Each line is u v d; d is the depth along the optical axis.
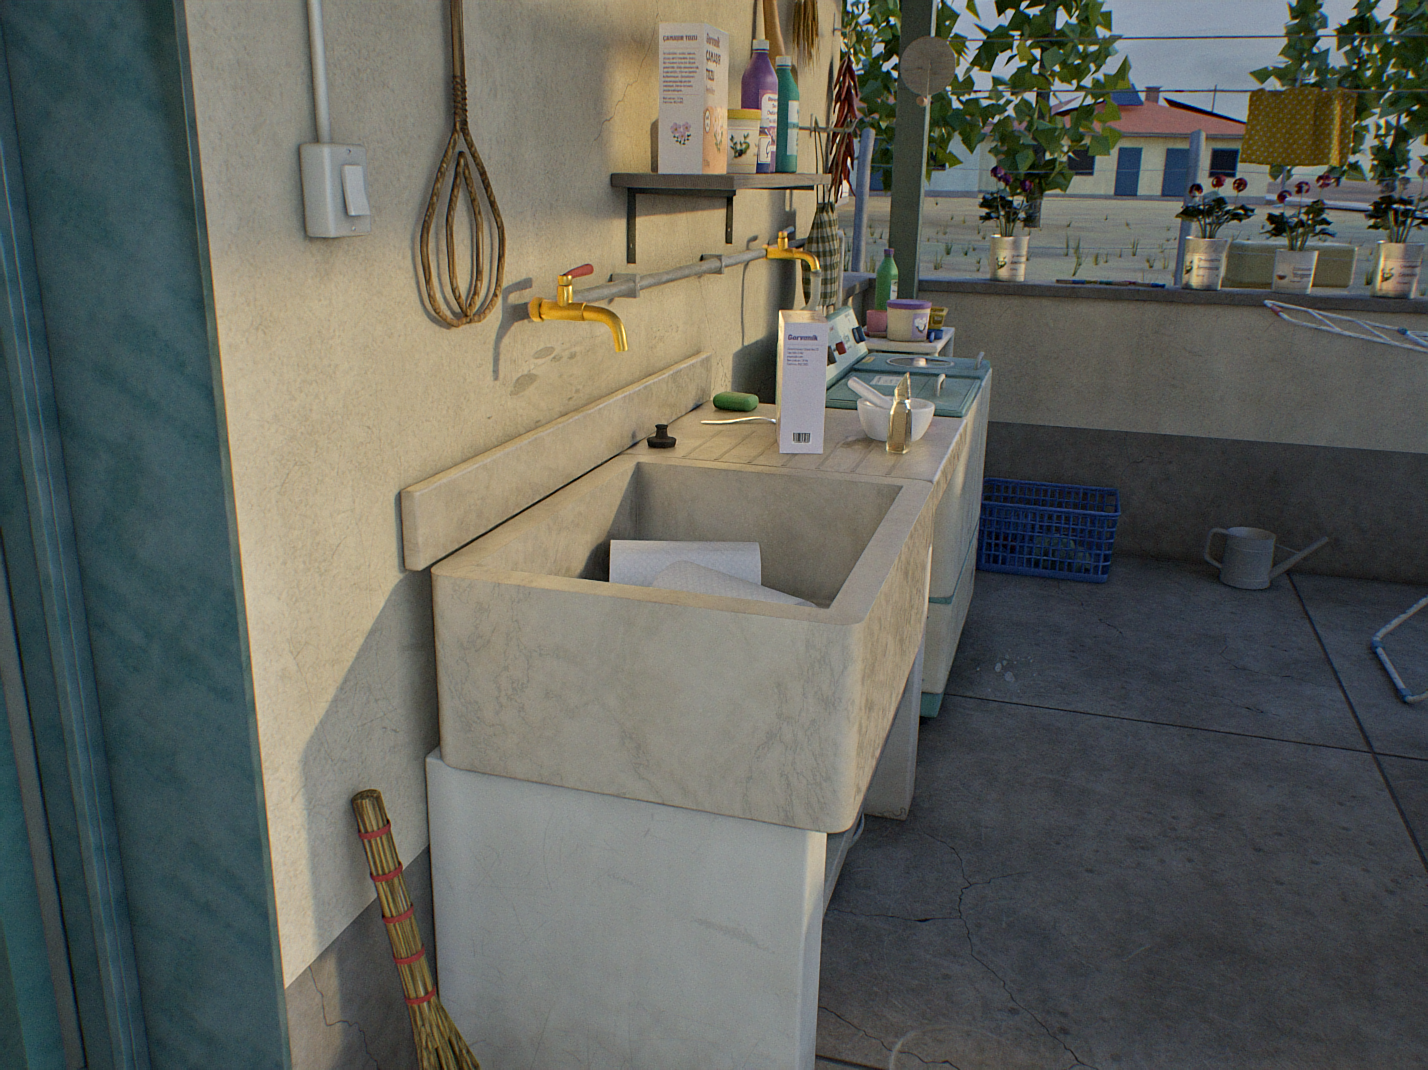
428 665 1.542
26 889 1.295
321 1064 1.395
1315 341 3.937
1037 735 2.926
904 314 3.615
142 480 1.153
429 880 1.604
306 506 1.258
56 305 1.126
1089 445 4.240
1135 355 4.113
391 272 1.367
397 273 1.379
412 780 1.532
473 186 1.500
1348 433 3.983
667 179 1.928
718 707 1.379
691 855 1.469
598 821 1.496
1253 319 3.973
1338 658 3.424
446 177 1.461
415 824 1.551
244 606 1.171
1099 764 2.789
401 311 1.395
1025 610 3.754
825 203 3.080
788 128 2.485
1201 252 3.973
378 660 1.425
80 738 1.232
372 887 1.464
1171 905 2.258
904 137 3.998
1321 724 3.012
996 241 4.167
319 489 1.277
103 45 1.035
